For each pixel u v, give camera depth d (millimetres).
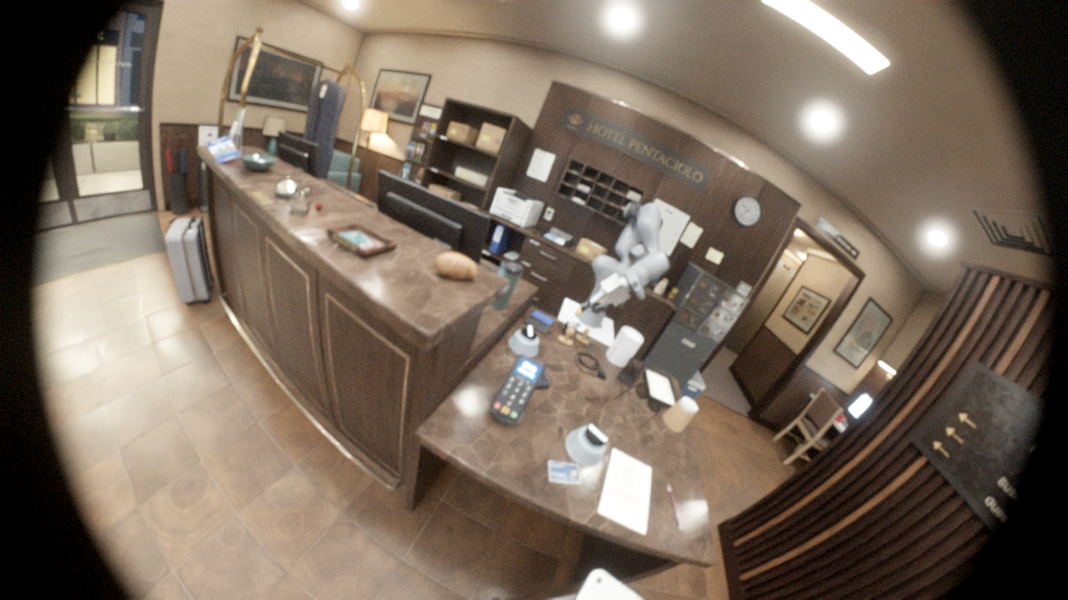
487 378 765
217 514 428
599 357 1126
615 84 2048
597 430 645
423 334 400
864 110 751
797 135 1432
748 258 2168
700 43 1176
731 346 4888
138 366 512
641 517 515
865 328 1873
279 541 509
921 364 543
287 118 2259
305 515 641
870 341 1877
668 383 1139
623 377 1052
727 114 1817
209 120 1382
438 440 527
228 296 1036
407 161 2869
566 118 2262
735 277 2262
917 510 317
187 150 1297
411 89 2576
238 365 935
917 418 478
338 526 680
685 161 2085
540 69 2175
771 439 2411
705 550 454
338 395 763
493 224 2660
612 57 1870
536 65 2169
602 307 1398
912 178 792
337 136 3121
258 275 749
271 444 773
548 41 1977
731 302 1963
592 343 1212
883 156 887
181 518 321
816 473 852
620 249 1329
